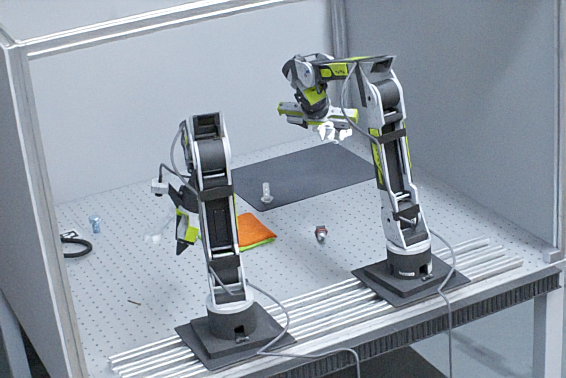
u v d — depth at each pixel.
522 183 2.574
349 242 2.619
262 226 2.699
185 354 2.161
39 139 1.780
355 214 2.754
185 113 3.027
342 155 3.094
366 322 2.264
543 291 2.427
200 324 2.222
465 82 2.677
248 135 3.147
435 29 2.733
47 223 1.844
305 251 2.593
